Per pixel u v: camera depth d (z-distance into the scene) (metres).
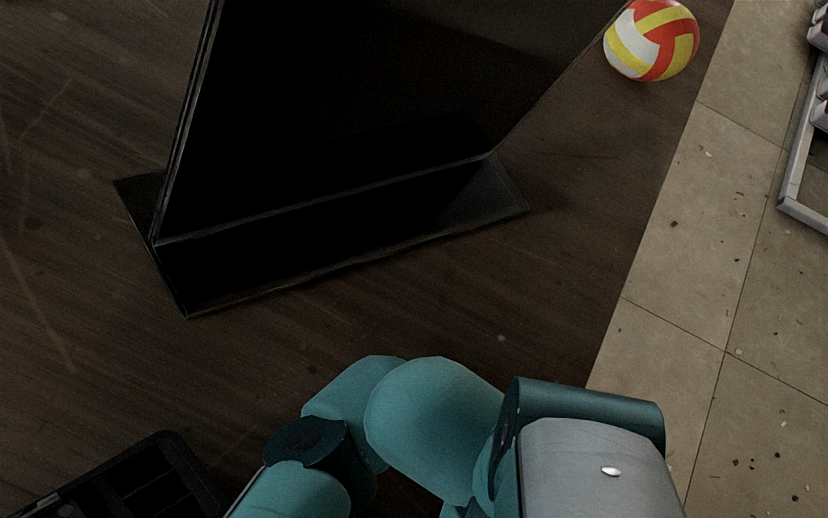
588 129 0.601
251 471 0.415
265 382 0.437
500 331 0.499
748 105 1.946
